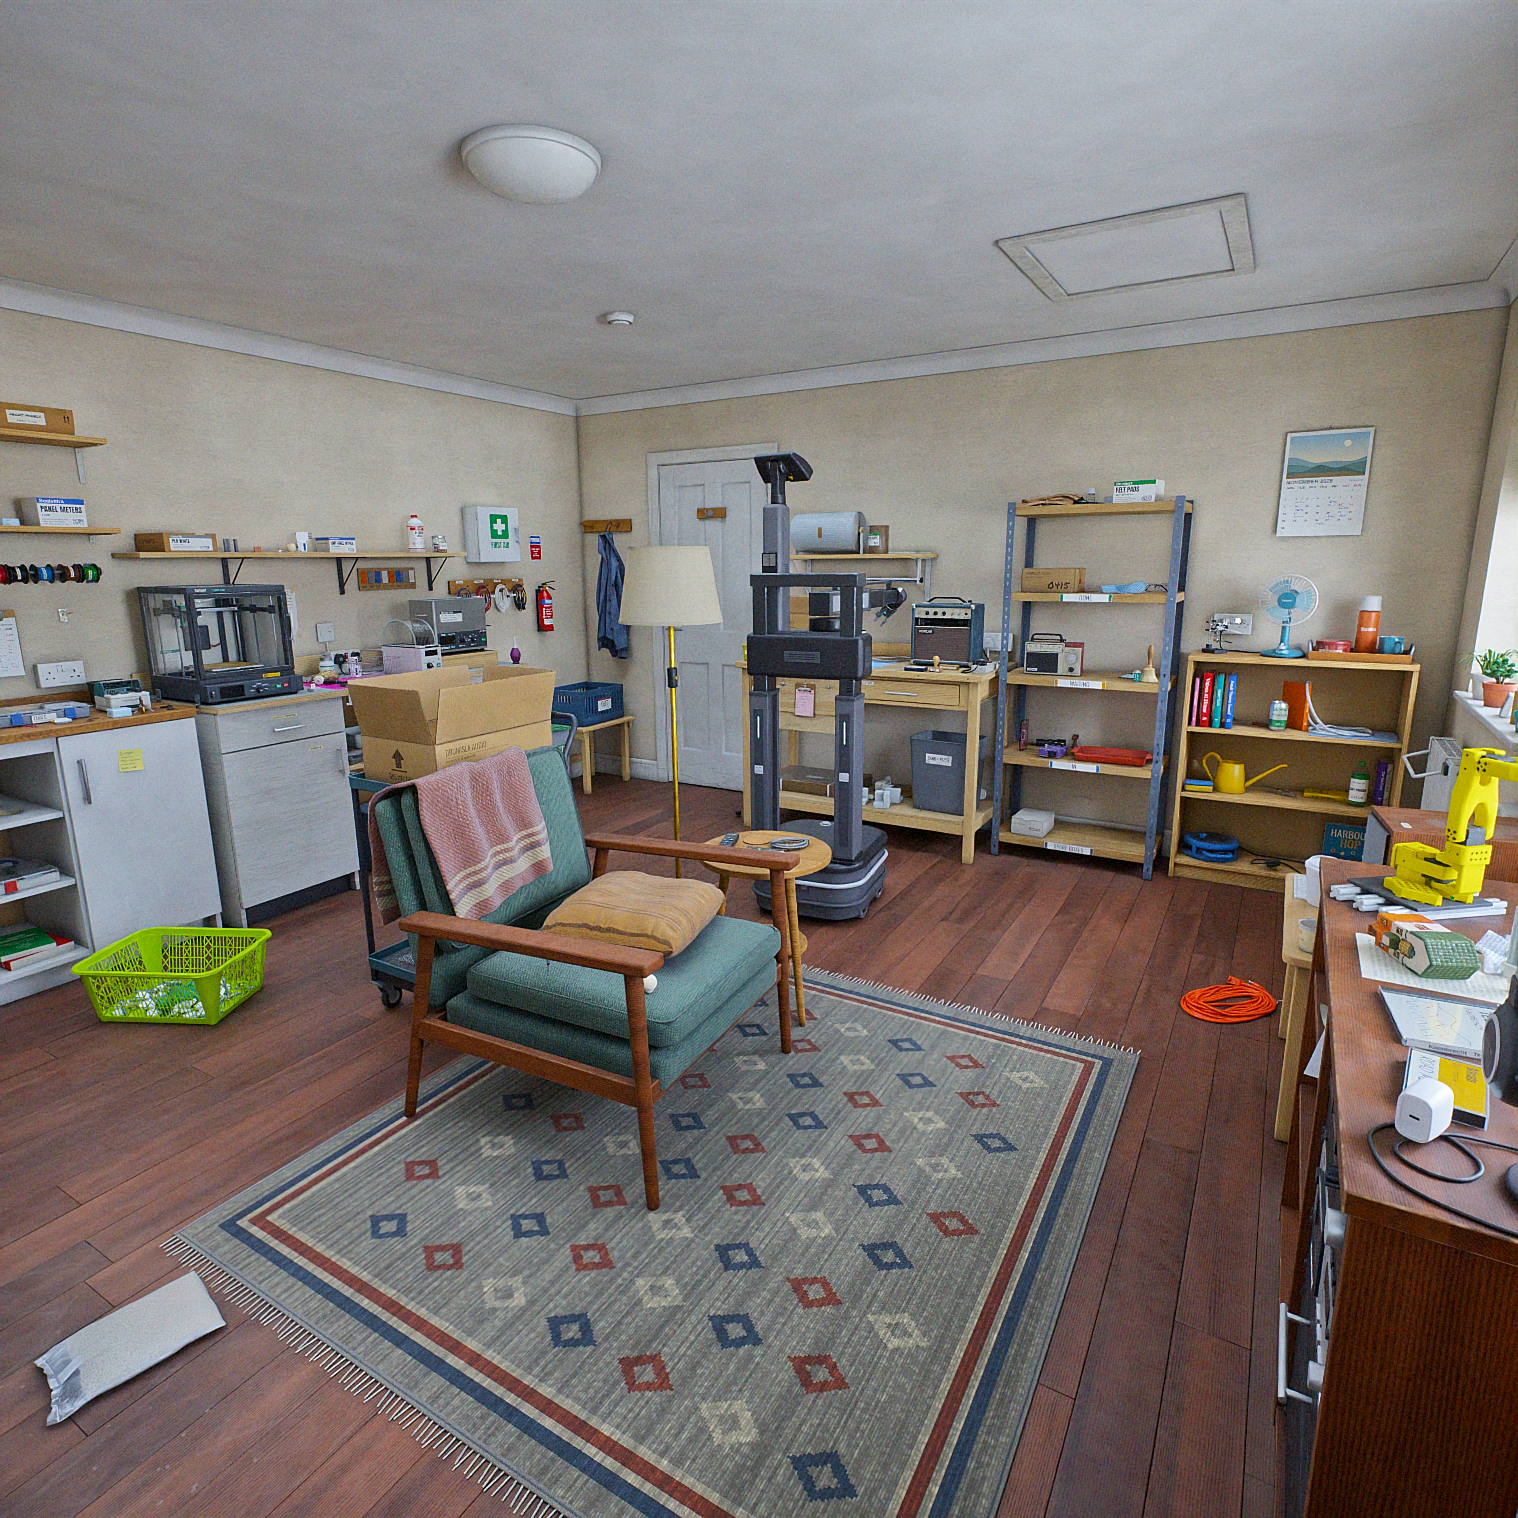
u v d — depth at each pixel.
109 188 2.352
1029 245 2.799
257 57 1.748
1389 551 3.622
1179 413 3.914
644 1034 1.899
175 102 1.916
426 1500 1.379
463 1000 2.257
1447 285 3.316
